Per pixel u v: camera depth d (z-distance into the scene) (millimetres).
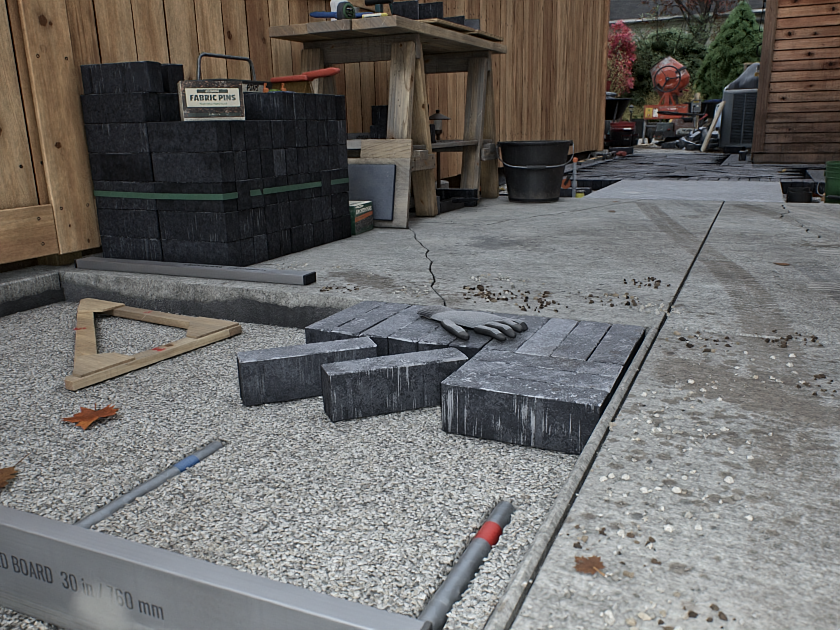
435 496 910
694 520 692
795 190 3665
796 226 2534
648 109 11313
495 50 3407
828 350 1185
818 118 5839
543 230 2583
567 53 6902
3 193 1883
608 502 728
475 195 3357
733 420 919
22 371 1429
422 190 2976
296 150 2178
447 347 1269
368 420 1154
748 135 8919
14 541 675
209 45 2521
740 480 766
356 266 1986
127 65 1948
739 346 1216
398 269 1932
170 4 2341
